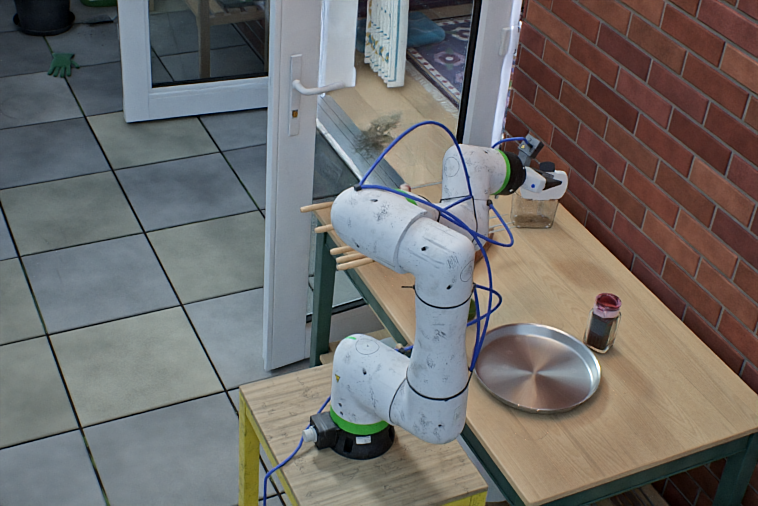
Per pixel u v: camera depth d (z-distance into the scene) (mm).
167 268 4058
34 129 4762
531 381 2599
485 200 2454
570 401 2554
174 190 4466
